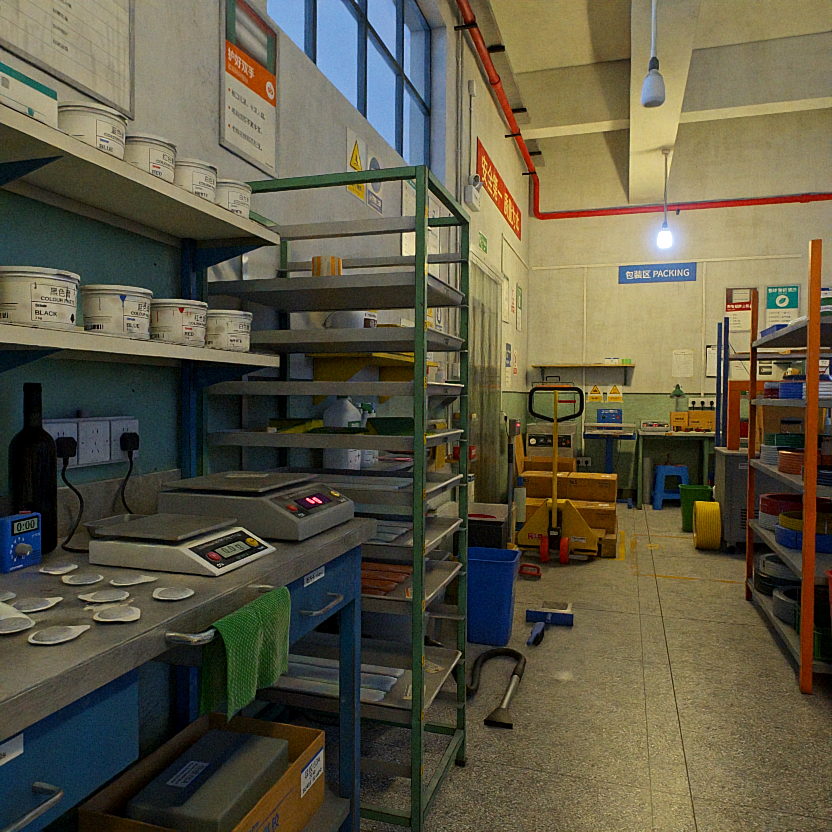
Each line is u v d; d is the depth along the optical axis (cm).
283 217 226.0
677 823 181.2
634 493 746.8
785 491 480.8
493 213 575.0
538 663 289.3
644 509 691.2
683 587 407.3
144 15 160.2
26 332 96.6
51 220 134.9
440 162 424.1
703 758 214.0
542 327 772.9
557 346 768.3
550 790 195.9
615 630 331.1
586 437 725.0
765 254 703.2
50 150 109.8
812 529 259.3
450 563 205.6
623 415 748.6
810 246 258.5
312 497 146.6
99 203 140.2
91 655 75.0
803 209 691.9
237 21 196.8
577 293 760.5
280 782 136.1
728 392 516.4
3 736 64.3
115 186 128.6
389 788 196.3
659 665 288.2
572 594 391.0
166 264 168.7
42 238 132.9
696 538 504.0
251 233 165.2
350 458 244.2
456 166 450.1
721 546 521.1
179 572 110.3
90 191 131.9
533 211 762.5
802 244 692.8
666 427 680.7
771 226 700.9
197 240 173.0
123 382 154.9
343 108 271.8
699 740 225.2
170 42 169.3
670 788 197.4
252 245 166.2
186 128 175.9
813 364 258.0
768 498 354.5
